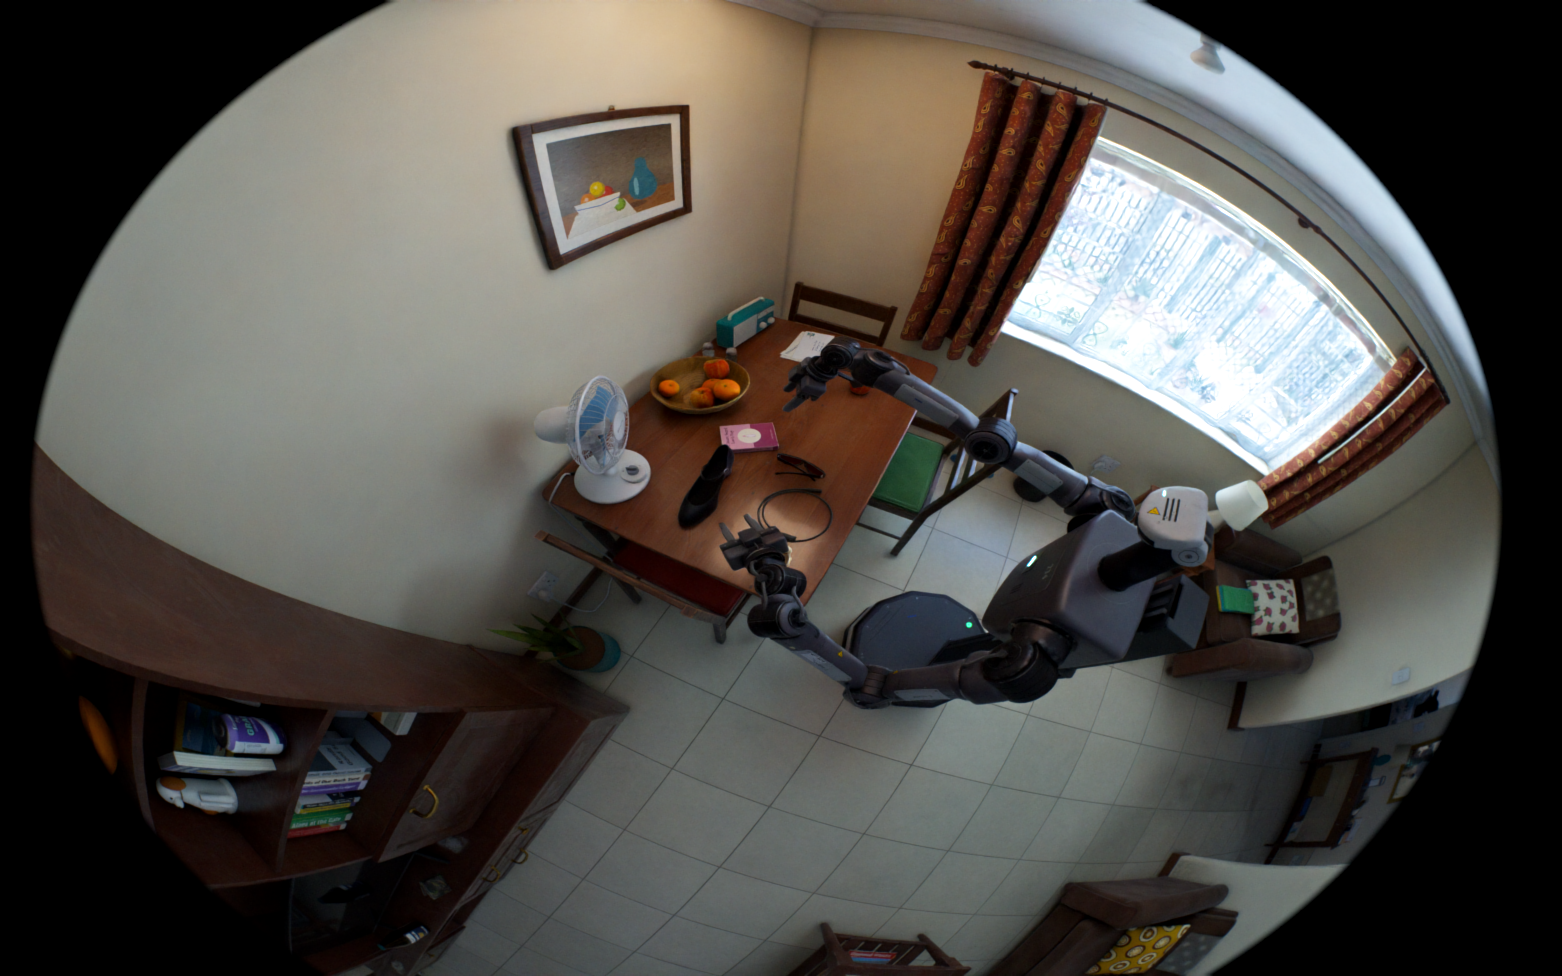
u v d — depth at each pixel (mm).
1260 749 1111
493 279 619
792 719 1468
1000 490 2084
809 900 995
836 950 667
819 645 677
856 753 1393
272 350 315
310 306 335
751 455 1208
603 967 643
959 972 455
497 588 1158
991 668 549
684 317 1289
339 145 161
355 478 579
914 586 1786
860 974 510
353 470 568
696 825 1200
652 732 1411
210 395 244
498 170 433
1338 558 1006
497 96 279
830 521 1099
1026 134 629
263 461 380
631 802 1237
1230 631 1215
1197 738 1274
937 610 1472
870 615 1459
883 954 702
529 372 868
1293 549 1274
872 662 1365
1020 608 640
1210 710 1356
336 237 294
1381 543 666
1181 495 413
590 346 999
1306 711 765
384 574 727
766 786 1311
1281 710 952
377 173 261
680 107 567
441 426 723
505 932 691
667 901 965
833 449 1233
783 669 1579
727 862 1106
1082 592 536
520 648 1428
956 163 925
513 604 1274
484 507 963
